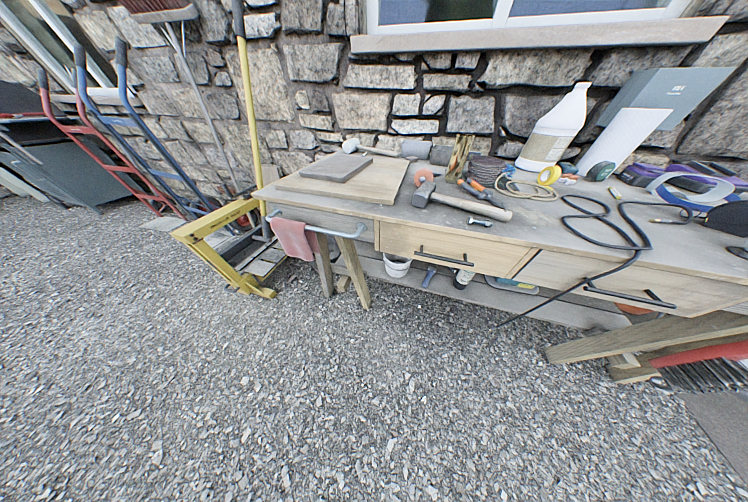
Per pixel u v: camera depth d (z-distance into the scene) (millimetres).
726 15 533
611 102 699
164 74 1154
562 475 612
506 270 467
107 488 575
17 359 843
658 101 604
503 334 970
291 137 1213
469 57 726
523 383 803
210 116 1266
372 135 1060
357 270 832
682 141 737
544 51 668
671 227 434
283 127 1191
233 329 969
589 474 613
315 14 772
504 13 705
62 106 1632
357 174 636
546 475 611
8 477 586
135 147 1749
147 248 1460
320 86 968
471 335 970
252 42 921
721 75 538
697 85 562
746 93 612
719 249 371
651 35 567
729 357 389
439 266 1021
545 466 627
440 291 888
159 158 1798
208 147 1493
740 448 667
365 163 689
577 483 599
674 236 404
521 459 638
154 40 1032
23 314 1005
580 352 756
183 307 1057
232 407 728
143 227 1669
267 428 685
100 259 1351
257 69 983
